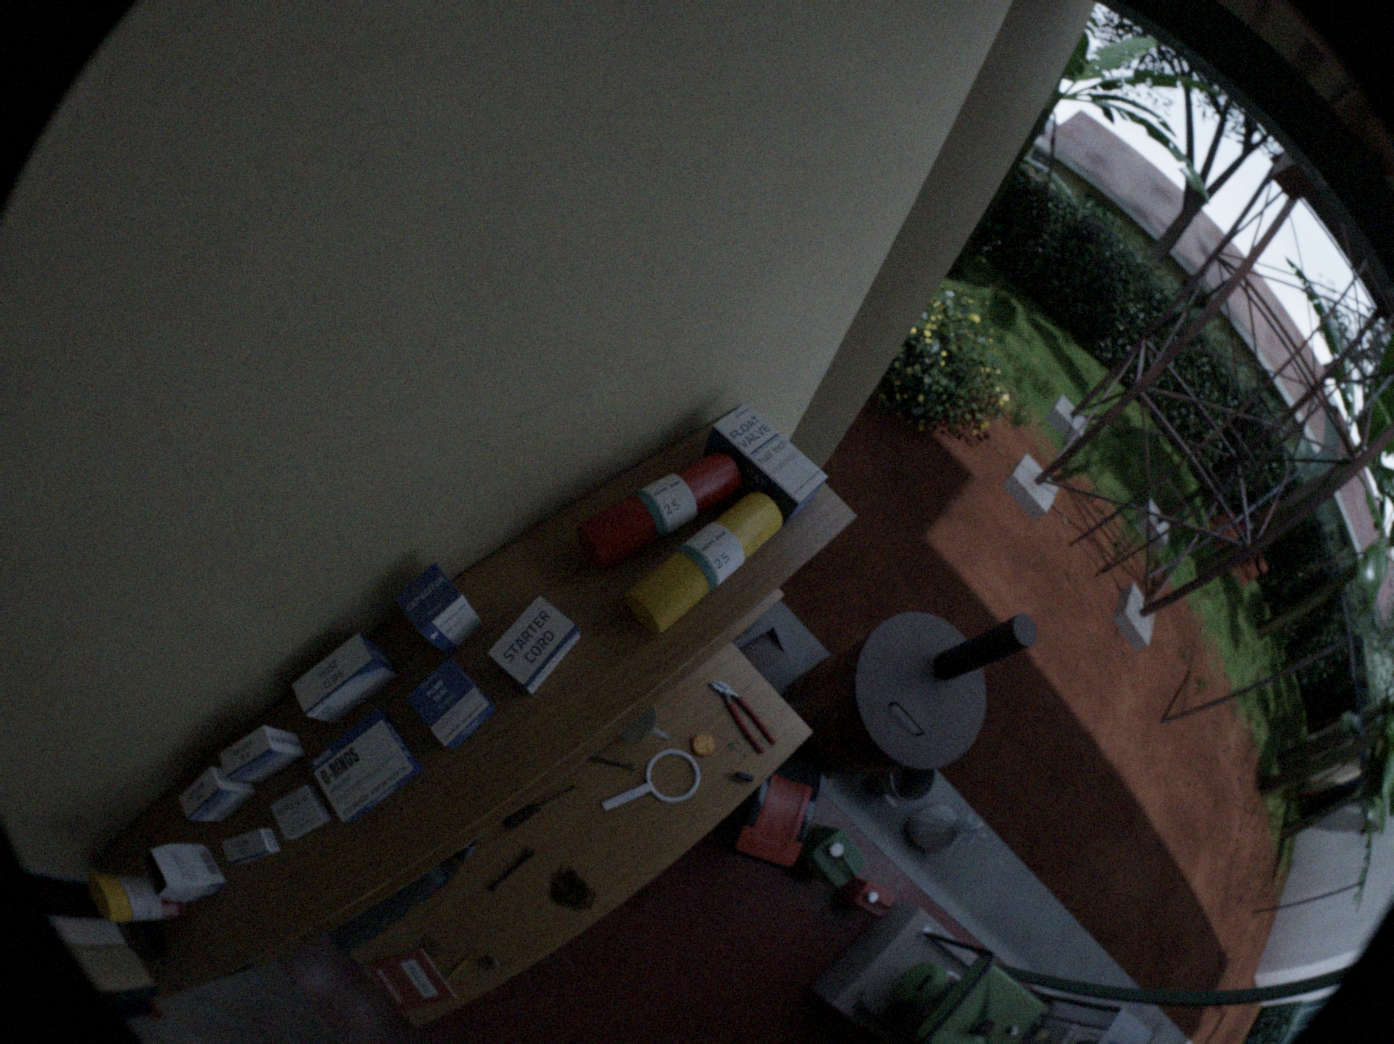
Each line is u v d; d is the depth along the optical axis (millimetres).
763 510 620
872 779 2059
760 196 413
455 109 176
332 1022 817
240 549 262
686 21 205
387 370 285
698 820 1114
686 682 1296
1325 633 3022
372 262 216
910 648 1496
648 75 232
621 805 1095
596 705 519
